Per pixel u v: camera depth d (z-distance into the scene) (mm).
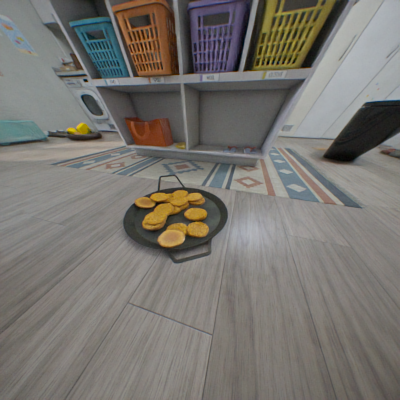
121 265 297
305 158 1062
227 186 623
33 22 1450
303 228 403
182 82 554
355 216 455
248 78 492
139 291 254
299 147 1440
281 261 310
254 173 768
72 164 853
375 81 1401
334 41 1259
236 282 270
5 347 191
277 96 672
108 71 609
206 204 500
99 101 1890
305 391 164
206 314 226
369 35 1189
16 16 1346
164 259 310
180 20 425
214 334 206
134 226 395
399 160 1060
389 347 197
